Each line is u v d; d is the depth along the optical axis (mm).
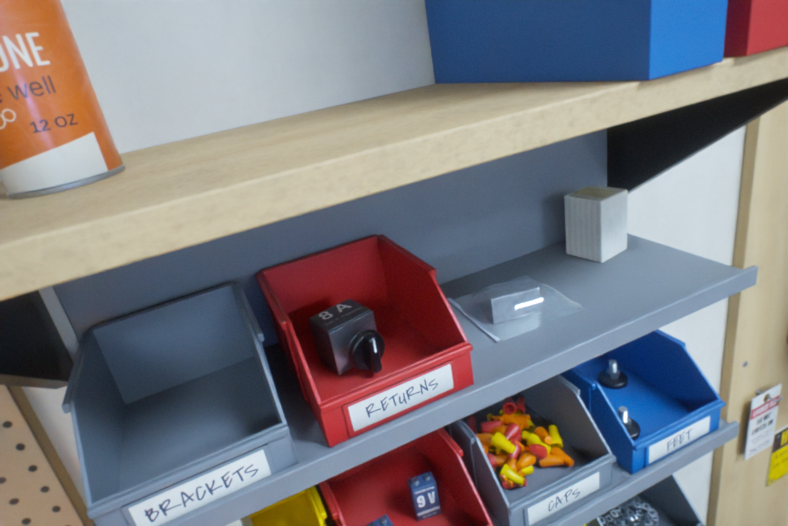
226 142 365
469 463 533
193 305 455
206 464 319
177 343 459
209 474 325
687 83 304
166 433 408
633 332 437
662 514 674
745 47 307
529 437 557
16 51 263
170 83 427
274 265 496
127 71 413
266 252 489
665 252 555
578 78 334
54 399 467
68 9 386
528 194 589
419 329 479
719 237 770
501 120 262
